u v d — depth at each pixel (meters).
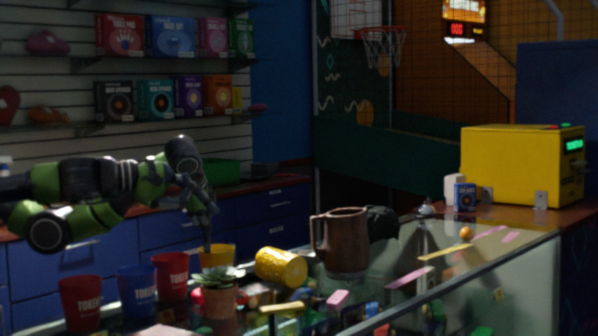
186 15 3.853
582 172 2.939
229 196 3.535
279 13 4.507
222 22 3.816
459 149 4.102
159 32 3.525
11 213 1.554
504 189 2.877
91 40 3.404
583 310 2.675
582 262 2.633
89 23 3.390
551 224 2.477
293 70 4.645
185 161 1.548
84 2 3.362
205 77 3.815
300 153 4.751
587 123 3.075
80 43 3.359
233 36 3.925
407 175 4.348
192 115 3.687
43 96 3.226
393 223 2.236
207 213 1.694
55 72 3.266
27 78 3.161
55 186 1.257
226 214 3.541
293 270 1.775
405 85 5.489
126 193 1.572
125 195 1.572
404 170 4.358
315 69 4.733
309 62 4.769
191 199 1.624
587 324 2.723
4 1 3.059
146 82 3.445
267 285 1.808
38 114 3.120
